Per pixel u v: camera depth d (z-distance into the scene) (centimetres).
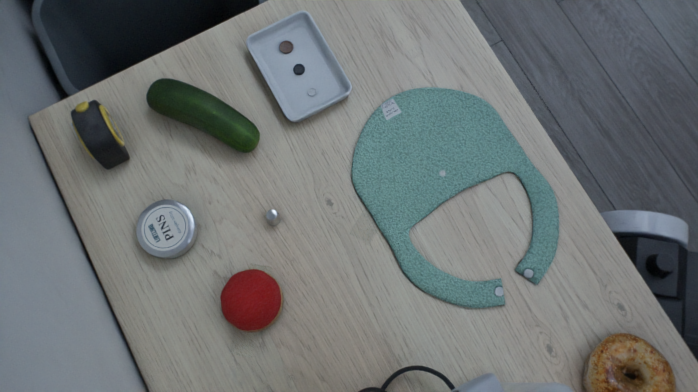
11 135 75.5
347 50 85.4
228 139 78.9
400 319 76.5
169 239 76.7
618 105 163.7
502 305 76.9
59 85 115.0
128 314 76.9
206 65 85.0
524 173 80.5
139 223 77.3
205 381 74.9
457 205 80.0
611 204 157.3
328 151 81.9
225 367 75.3
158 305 77.2
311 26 85.2
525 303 76.9
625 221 137.4
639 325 76.2
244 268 78.2
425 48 85.4
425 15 86.6
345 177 81.0
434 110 82.7
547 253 77.9
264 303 73.3
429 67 84.7
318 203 80.2
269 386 74.7
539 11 170.5
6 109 78.6
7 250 58.1
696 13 170.1
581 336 75.9
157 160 81.7
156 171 81.4
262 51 85.0
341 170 81.2
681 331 130.8
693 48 167.5
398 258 77.9
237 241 79.0
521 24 169.6
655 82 165.2
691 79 165.3
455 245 78.7
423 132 82.0
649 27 169.1
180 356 75.7
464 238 78.9
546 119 162.9
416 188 80.1
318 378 74.9
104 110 78.2
